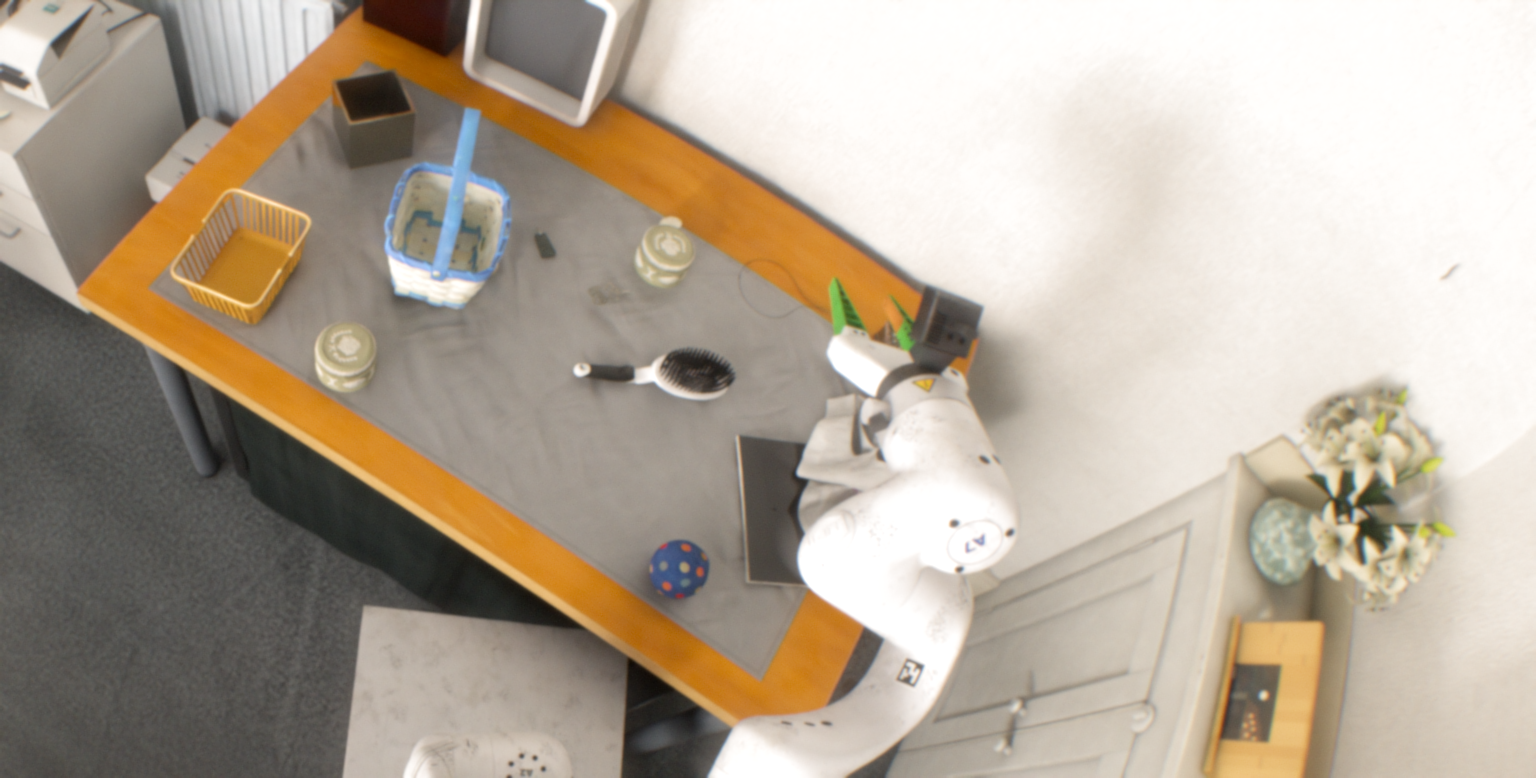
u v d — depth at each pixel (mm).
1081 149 867
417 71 1356
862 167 1168
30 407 2018
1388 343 608
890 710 570
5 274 2112
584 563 1149
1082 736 1168
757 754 559
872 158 1141
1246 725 845
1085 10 702
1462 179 286
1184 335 946
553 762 928
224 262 1260
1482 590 478
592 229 1273
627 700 1590
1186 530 1112
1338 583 869
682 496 1169
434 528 1440
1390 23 266
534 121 1328
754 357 1220
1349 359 697
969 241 1136
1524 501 359
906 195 1153
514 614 1572
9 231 1821
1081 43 744
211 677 1863
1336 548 734
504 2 1220
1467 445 521
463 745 941
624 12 1103
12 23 1374
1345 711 776
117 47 1515
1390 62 315
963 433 504
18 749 1830
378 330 1232
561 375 1213
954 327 539
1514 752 326
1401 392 627
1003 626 1612
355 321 1236
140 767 1820
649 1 1155
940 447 505
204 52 1646
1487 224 270
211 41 1612
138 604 1902
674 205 1287
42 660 1875
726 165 1349
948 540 493
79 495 1963
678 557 1076
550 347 1224
